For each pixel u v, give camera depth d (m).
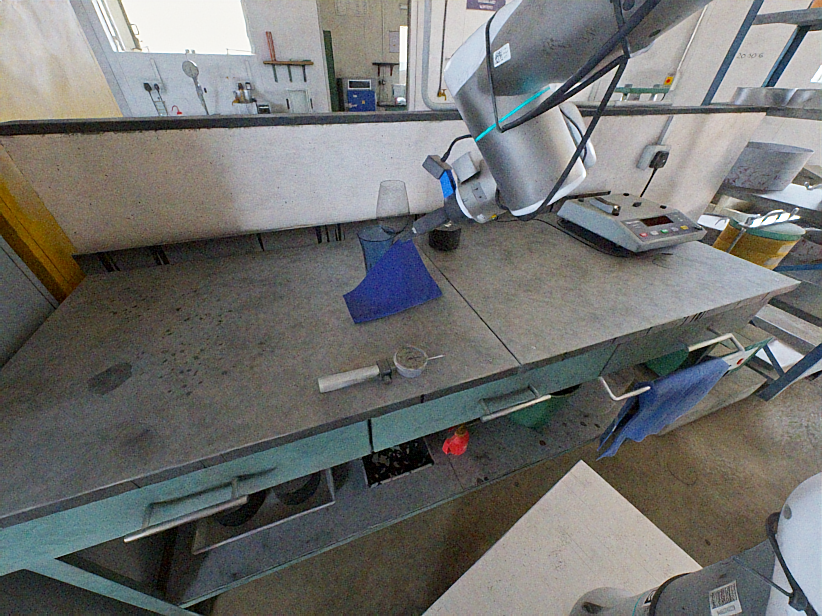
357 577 0.961
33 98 0.790
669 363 1.371
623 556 0.414
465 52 0.329
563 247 0.941
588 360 0.668
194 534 0.850
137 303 0.690
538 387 0.663
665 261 0.875
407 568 0.980
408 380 0.523
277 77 3.136
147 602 0.694
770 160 1.407
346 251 0.905
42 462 0.406
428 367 0.546
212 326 0.630
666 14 0.224
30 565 0.446
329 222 0.952
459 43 3.490
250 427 0.450
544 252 0.912
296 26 2.960
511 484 1.187
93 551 0.696
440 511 1.110
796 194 1.417
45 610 0.569
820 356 1.308
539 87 0.326
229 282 0.764
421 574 0.968
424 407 0.553
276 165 0.812
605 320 0.658
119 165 0.705
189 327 0.627
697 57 3.209
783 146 1.533
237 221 0.861
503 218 1.125
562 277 0.798
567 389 1.128
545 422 1.141
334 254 0.889
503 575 0.397
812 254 1.327
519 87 0.321
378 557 1.002
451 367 0.547
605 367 0.723
